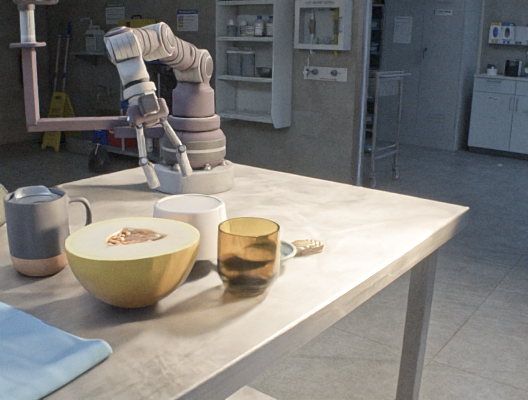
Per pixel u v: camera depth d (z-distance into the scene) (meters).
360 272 0.798
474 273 2.958
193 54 1.100
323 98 4.404
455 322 2.435
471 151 6.239
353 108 4.266
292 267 0.812
